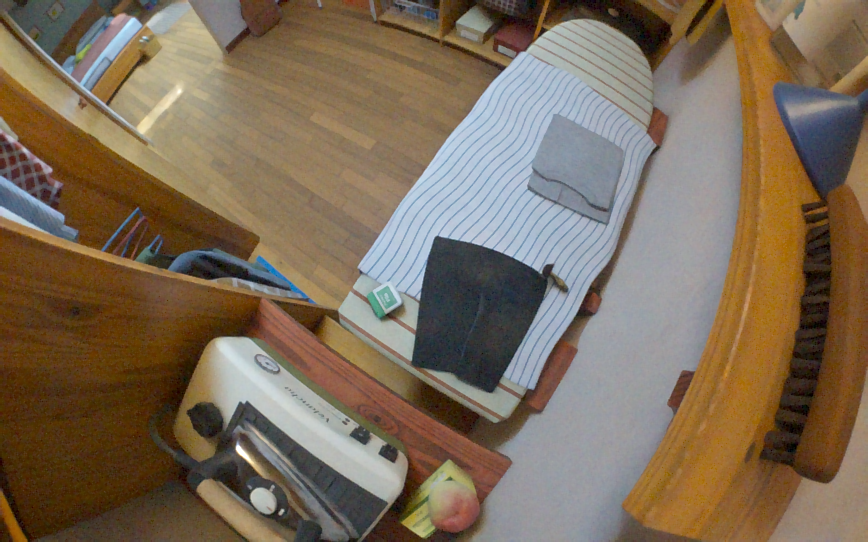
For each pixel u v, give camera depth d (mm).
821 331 66
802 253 91
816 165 91
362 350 940
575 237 577
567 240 576
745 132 120
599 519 240
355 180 1526
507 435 634
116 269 224
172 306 339
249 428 360
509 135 614
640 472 239
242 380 395
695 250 358
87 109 542
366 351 939
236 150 1572
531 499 382
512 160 604
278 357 511
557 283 546
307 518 305
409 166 1538
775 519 63
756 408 79
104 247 541
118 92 1772
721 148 367
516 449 548
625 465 267
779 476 70
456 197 589
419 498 453
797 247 92
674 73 749
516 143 611
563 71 651
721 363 88
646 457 246
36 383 118
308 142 1570
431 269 562
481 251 567
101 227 548
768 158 100
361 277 567
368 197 1510
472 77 1645
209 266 702
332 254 1462
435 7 1676
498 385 531
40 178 217
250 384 394
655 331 369
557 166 583
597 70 658
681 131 561
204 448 372
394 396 537
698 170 429
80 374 193
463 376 516
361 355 937
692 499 74
